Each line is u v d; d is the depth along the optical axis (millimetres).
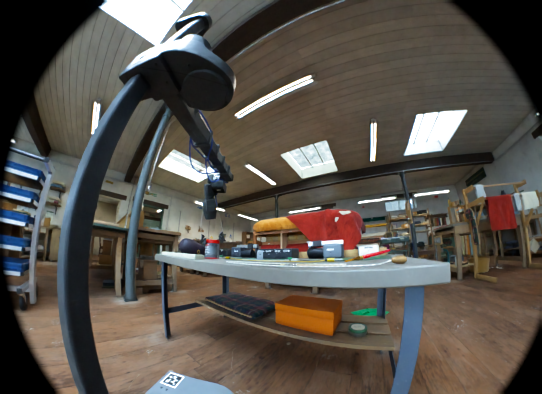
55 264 1299
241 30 871
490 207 942
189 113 295
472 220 1206
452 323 576
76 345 69
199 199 6336
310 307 640
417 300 213
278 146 3304
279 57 1366
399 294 1447
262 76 1644
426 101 1566
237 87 1792
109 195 3148
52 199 1561
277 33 1052
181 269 3694
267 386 446
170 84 199
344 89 1782
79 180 106
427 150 2841
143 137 2267
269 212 8759
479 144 1906
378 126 2337
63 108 895
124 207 3583
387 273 227
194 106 279
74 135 1531
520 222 776
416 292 218
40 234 1313
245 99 2028
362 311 1184
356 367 511
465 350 324
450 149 2473
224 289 1223
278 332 614
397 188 5248
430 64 973
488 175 2239
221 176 668
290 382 469
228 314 785
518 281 527
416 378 328
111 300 953
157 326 794
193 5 596
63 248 87
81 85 805
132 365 375
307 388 428
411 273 205
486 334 322
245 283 2717
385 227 5604
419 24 573
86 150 116
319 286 287
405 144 2771
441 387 229
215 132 2718
